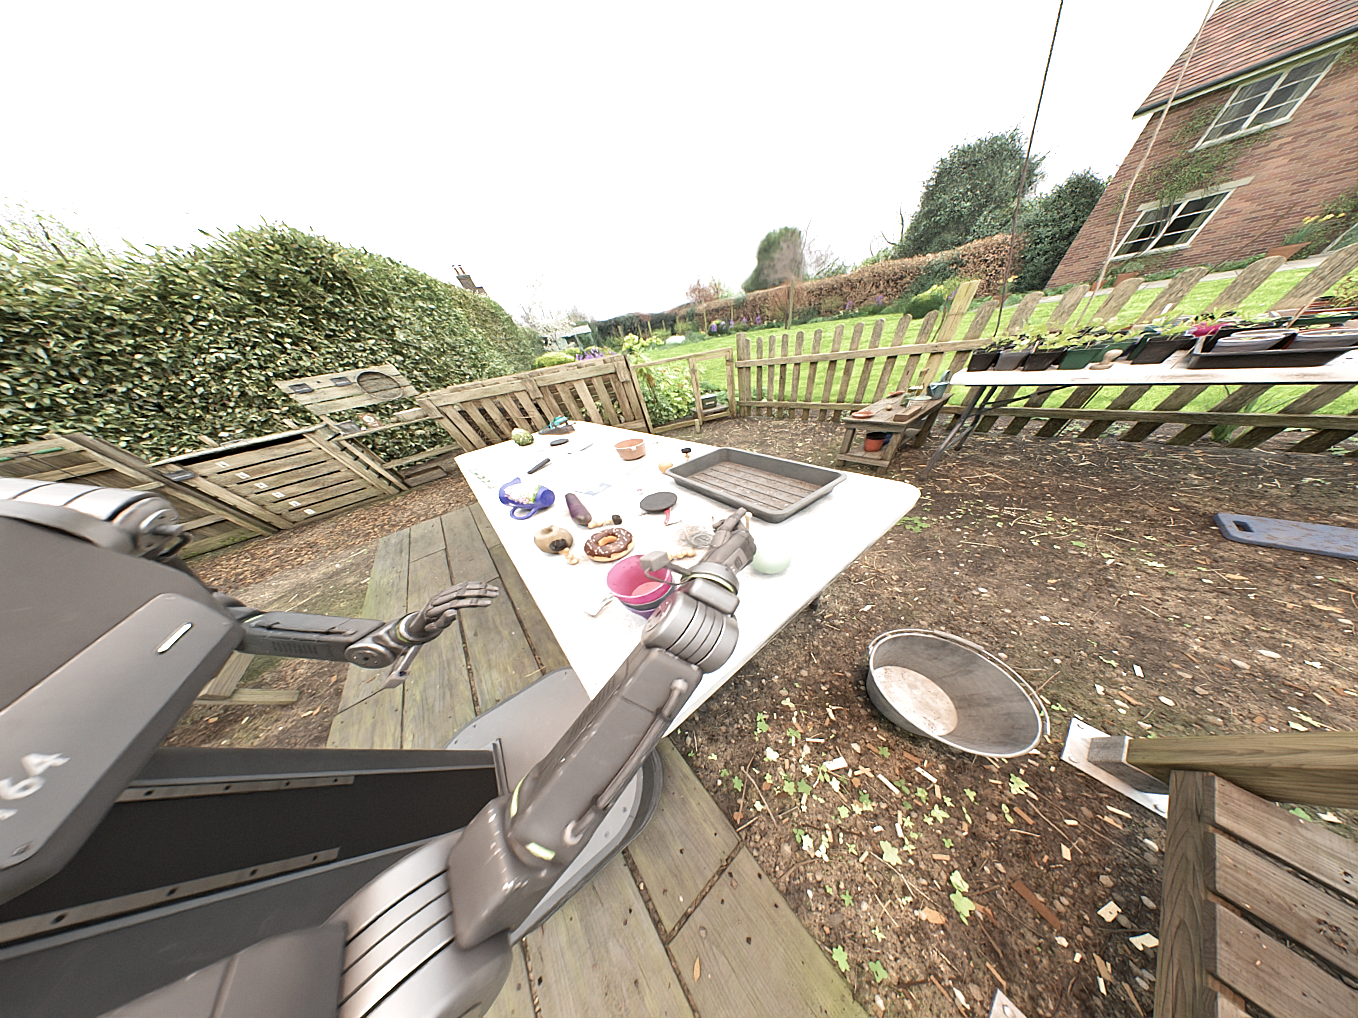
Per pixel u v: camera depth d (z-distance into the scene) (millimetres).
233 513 2512
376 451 3814
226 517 2474
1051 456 1641
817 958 487
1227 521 1056
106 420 2707
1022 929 479
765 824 628
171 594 230
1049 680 759
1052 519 1231
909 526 1341
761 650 961
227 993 119
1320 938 335
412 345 3885
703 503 479
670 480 791
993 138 12453
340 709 1035
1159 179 7095
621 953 522
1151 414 1474
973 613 947
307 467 2617
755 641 350
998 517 1296
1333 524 999
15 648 159
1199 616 827
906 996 450
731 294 35833
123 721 176
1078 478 1437
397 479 3400
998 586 1012
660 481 797
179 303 2655
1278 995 314
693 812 660
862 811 620
